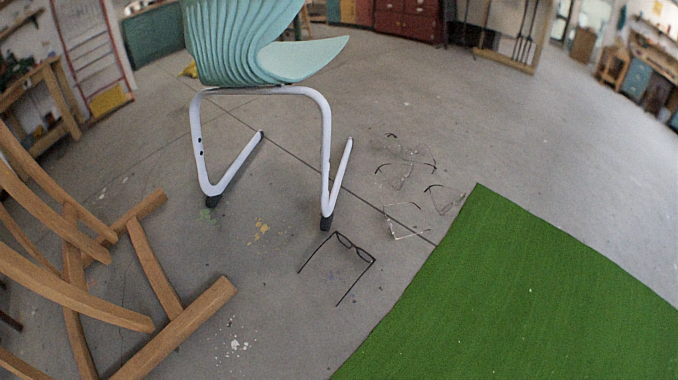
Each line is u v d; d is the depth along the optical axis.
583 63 3.894
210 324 0.484
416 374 0.413
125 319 0.332
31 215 0.624
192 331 0.454
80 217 0.445
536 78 1.990
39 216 0.234
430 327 0.495
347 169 0.908
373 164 0.929
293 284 0.585
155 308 0.485
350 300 0.557
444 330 0.486
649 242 0.549
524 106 1.405
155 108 1.422
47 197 0.741
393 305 0.545
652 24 1.412
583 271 0.539
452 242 0.669
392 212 0.761
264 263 0.626
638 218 0.657
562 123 1.277
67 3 0.779
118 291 0.493
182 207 0.761
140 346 0.394
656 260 0.476
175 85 1.748
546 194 0.804
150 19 2.378
